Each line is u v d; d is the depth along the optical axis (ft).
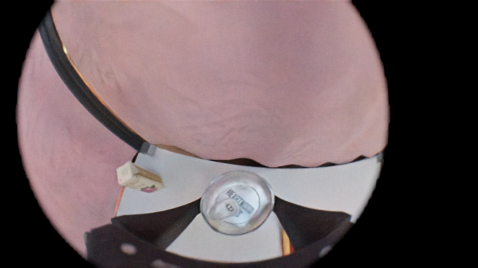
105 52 0.296
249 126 0.453
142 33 0.208
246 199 0.317
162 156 0.929
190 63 0.267
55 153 0.291
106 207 0.579
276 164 0.600
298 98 0.233
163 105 0.415
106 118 0.650
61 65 0.274
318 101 0.202
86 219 0.328
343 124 0.213
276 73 0.231
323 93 0.179
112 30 0.197
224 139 0.547
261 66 0.243
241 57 0.246
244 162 1.816
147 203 0.693
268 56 0.213
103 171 0.655
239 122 0.444
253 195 0.318
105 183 0.659
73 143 0.443
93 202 0.480
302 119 0.270
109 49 0.277
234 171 0.383
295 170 0.573
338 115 0.211
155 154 0.958
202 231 0.505
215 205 0.328
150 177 0.657
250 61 0.246
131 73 0.335
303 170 0.547
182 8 0.165
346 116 0.189
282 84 0.241
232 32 0.203
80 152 0.488
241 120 0.433
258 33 0.184
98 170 0.615
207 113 0.408
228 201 0.327
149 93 0.385
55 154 0.290
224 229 0.266
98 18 0.166
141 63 0.280
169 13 0.172
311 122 0.263
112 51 0.280
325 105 0.201
